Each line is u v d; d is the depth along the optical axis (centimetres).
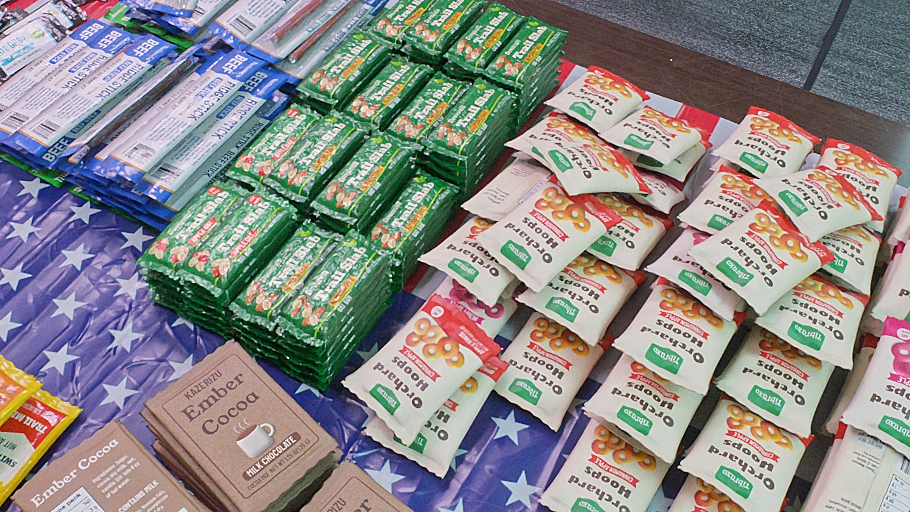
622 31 132.1
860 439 81.9
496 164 113.7
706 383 80.4
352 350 93.8
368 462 87.3
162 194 98.3
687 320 85.1
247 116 106.8
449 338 88.8
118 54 116.3
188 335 95.7
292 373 92.3
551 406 89.9
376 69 112.5
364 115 106.8
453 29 115.1
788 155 104.0
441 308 90.7
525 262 91.3
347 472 76.3
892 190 102.6
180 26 120.4
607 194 103.2
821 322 84.2
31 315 96.5
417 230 97.7
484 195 99.5
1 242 102.7
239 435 76.9
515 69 110.4
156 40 118.5
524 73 110.1
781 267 85.8
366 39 113.4
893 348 85.2
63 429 87.2
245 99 108.6
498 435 89.6
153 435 88.2
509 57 111.8
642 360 81.9
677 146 106.5
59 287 99.0
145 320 96.7
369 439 88.8
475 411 88.1
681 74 126.4
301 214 99.4
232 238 91.7
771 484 78.8
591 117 110.0
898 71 273.5
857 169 102.9
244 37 115.4
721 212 93.9
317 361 87.6
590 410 82.6
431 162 105.0
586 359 93.1
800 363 87.6
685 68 127.3
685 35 280.6
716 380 89.4
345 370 93.7
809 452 89.7
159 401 79.0
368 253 91.3
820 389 86.5
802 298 86.6
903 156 117.6
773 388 85.1
